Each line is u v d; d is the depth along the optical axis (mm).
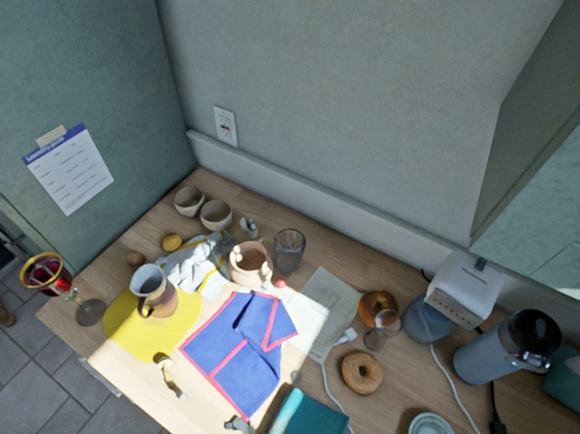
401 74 538
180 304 769
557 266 268
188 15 685
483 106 503
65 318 738
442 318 665
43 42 536
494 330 562
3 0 466
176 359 691
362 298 773
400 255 857
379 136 645
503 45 435
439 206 682
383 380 677
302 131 745
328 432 592
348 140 693
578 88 212
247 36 646
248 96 758
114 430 1340
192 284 798
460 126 544
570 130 199
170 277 810
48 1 516
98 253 857
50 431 1326
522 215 254
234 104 801
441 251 753
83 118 660
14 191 598
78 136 667
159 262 821
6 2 470
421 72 518
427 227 741
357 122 650
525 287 671
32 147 594
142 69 736
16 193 603
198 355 696
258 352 696
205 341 716
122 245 873
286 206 983
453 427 623
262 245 764
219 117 854
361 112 629
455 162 594
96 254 852
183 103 906
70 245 765
